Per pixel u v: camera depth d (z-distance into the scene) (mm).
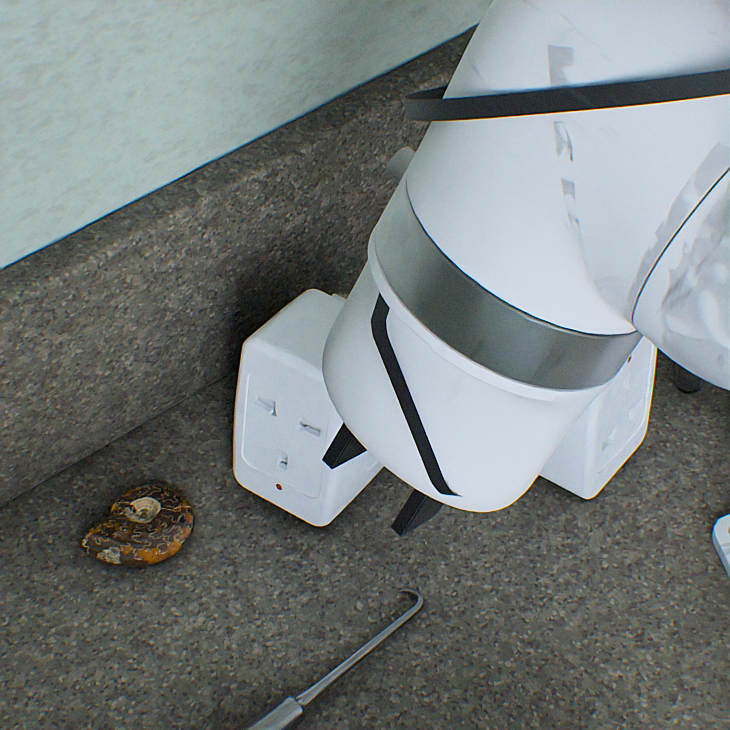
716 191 398
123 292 657
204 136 665
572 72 408
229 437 711
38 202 627
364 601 657
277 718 607
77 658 638
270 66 666
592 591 662
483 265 437
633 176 405
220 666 637
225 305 703
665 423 719
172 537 665
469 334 447
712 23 406
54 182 626
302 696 617
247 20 643
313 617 652
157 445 707
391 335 478
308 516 671
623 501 691
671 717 625
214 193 661
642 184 405
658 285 410
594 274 427
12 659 638
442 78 712
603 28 405
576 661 640
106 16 597
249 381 651
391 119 704
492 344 446
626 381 666
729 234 394
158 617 651
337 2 670
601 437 666
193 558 670
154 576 664
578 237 422
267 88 672
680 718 625
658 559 672
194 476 697
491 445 476
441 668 638
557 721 623
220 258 683
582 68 407
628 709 627
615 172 408
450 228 440
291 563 669
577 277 431
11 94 589
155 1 608
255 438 666
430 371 471
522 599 659
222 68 649
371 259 470
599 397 644
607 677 636
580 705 628
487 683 634
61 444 685
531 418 470
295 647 643
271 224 692
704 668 639
